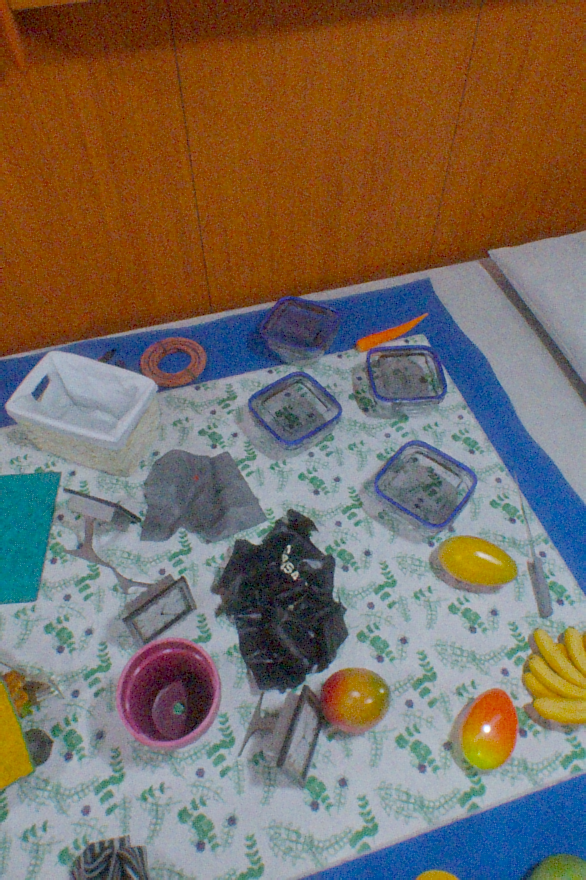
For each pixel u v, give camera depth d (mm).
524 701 947
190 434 1261
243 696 954
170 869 822
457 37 1209
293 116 1235
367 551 1101
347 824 851
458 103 1317
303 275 1556
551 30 1253
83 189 1225
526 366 1380
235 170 1288
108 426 1258
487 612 1032
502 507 1153
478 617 1027
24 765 854
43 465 1217
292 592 970
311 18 1107
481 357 1388
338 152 1324
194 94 1149
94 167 1198
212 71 1127
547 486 1181
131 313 1492
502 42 1243
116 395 1206
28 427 1176
